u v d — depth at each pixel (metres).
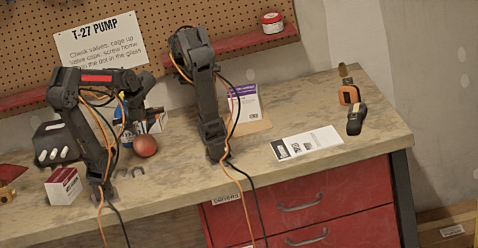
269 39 3.276
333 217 2.991
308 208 2.965
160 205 2.838
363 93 3.225
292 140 2.996
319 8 3.400
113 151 3.175
